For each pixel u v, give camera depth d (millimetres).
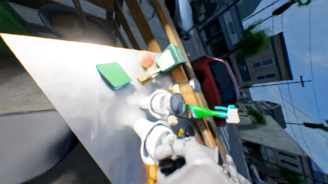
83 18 460
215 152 344
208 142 505
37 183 450
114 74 196
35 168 356
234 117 258
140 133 172
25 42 130
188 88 426
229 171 161
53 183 485
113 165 170
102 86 193
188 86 420
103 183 637
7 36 120
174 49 268
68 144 438
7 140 330
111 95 202
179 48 306
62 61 155
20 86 488
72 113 147
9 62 483
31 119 379
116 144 183
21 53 125
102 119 177
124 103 221
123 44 955
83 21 475
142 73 299
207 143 517
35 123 384
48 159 384
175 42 438
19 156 338
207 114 323
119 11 708
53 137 410
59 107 138
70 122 142
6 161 318
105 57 216
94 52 200
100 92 187
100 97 185
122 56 255
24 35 408
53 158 395
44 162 375
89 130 157
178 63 280
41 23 618
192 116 387
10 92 461
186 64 468
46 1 531
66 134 442
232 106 253
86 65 181
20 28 383
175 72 442
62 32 479
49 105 547
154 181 226
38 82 129
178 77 443
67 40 457
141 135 161
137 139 221
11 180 316
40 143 380
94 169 621
